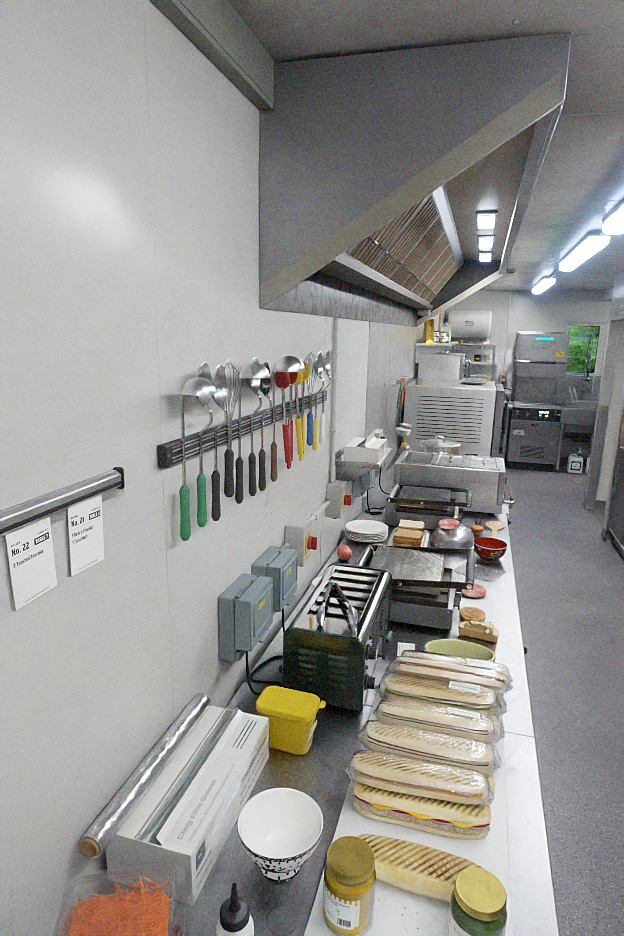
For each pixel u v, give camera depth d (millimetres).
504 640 1830
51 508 798
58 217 786
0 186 689
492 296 8346
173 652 1209
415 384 4514
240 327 1407
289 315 1752
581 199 2711
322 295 2071
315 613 1579
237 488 1404
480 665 1501
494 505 3041
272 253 1470
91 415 889
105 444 929
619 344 5950
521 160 2049
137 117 937
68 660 884
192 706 1252
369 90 1326
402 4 1133
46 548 808
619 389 6042
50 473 813
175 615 1207
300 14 1177
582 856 2092
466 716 1294
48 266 776
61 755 886
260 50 1291
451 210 2907
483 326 8087
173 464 1110
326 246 1429
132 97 920
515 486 7232
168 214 1052
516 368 7917
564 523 5838
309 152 1392
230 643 1421
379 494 3455
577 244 3995
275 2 1136
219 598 1404
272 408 1606
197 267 1174
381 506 3217
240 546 1525
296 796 1092
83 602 908
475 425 4330
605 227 3087
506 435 8082
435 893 954
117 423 956
